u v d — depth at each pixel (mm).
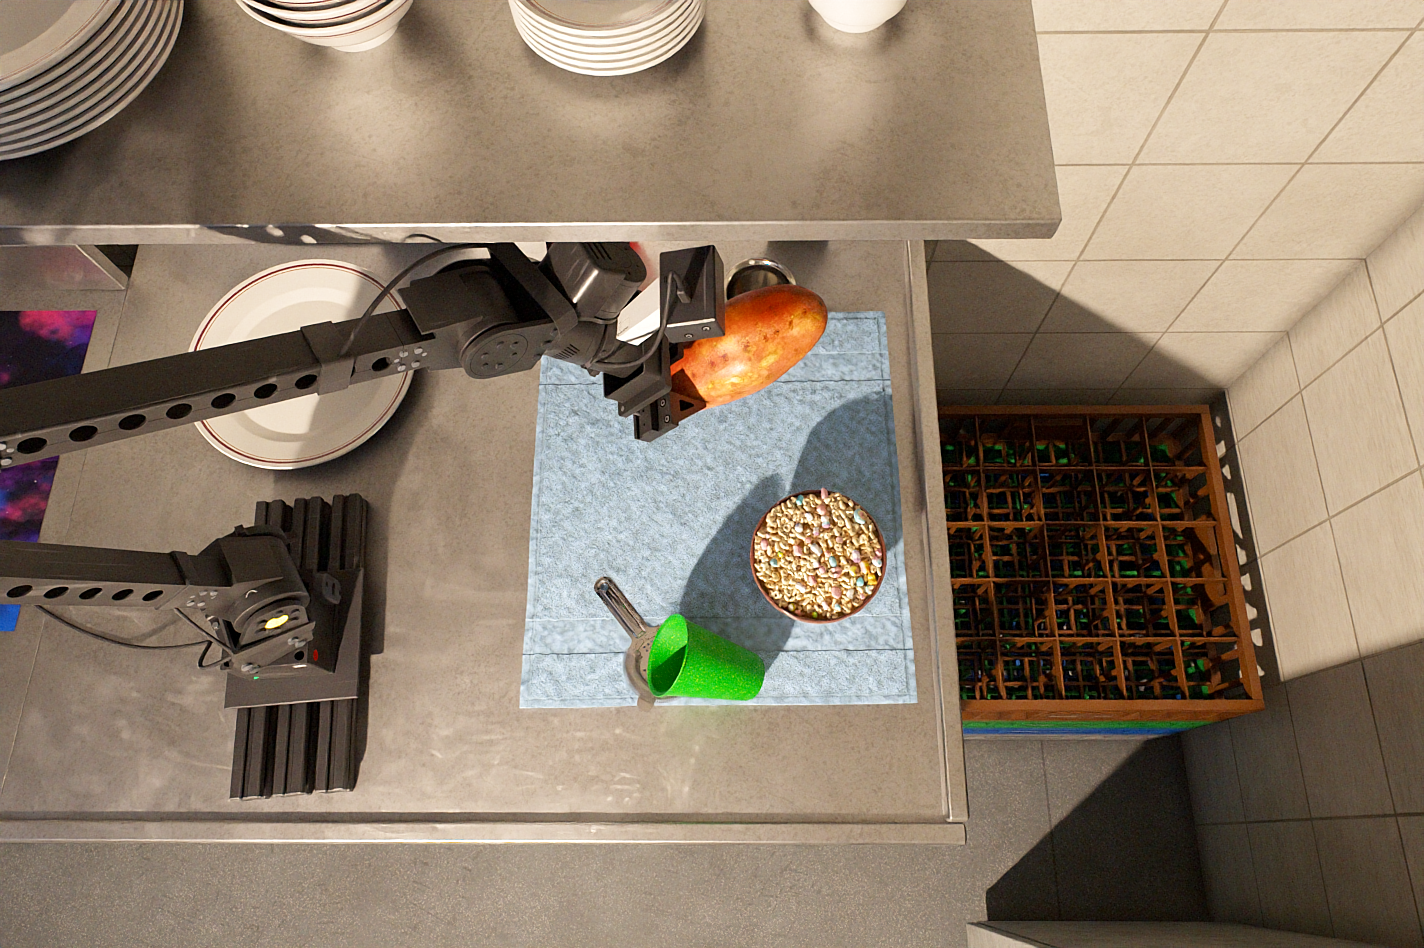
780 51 751
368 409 1160
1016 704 1477
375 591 1100
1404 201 1207
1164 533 1696
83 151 727
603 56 706
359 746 1040
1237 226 1256
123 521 1133
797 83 740
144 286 1243
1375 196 1198
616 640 1072
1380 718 1294
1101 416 1654
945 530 1086
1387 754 1280
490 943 1772
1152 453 1836
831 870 1807
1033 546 2003
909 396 1175
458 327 722
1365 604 1325
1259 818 1596
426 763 1033
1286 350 1514
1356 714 1345
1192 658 1620
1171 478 1751
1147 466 1626
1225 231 1266
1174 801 1841
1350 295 1356
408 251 1256
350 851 1830
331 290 1221
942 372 1644
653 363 844
